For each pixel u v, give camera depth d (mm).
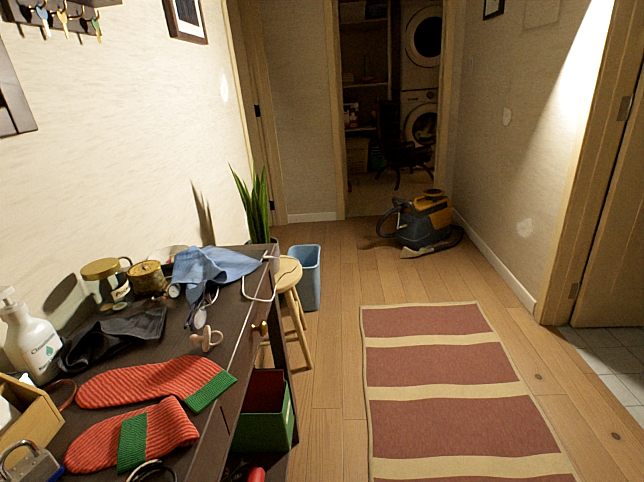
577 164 1325
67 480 385
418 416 1279
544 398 1301
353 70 4548
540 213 1625
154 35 1020
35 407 416
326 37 2490
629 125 1225
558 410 1250
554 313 1630
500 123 1980
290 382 1097
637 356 1436
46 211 616
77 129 701
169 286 698
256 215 1321
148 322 643
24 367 497
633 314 1552
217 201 1464
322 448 1204
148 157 958
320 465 1150
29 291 573
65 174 664
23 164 575
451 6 2368
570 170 1367
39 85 613
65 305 647
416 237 2369
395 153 3717
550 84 1481
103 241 761
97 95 764
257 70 2567
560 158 1446
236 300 692
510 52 1808
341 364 1554
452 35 2445
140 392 490
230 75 1733
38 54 613
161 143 1032
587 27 1232
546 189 1564
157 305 699
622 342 1515
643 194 1310
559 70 1412
